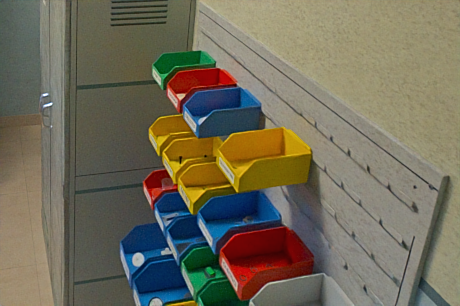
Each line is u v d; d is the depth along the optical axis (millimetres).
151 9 1644
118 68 1686
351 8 951
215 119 1230
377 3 886
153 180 1726
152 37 1676
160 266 1626
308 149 1066
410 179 817
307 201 1093
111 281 1968
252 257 1159
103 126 1743
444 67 760
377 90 895
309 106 1072
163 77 1561
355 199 933
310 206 1083
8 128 3938
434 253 792
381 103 887
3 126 3938
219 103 1342
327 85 1029
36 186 3269
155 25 1665
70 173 1775
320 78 1050
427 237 791
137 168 1827
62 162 1809
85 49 1639
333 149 1001
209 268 1369
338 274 1002
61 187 1870
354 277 945
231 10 1427
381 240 885
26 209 3059
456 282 755
